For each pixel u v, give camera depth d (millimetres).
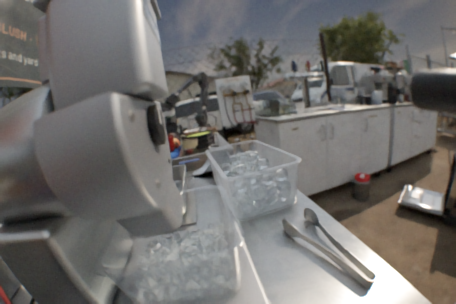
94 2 89
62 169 92
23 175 94
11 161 89
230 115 1887
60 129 87
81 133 90
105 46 102
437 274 614
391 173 1944
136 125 122
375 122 1646
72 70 101
